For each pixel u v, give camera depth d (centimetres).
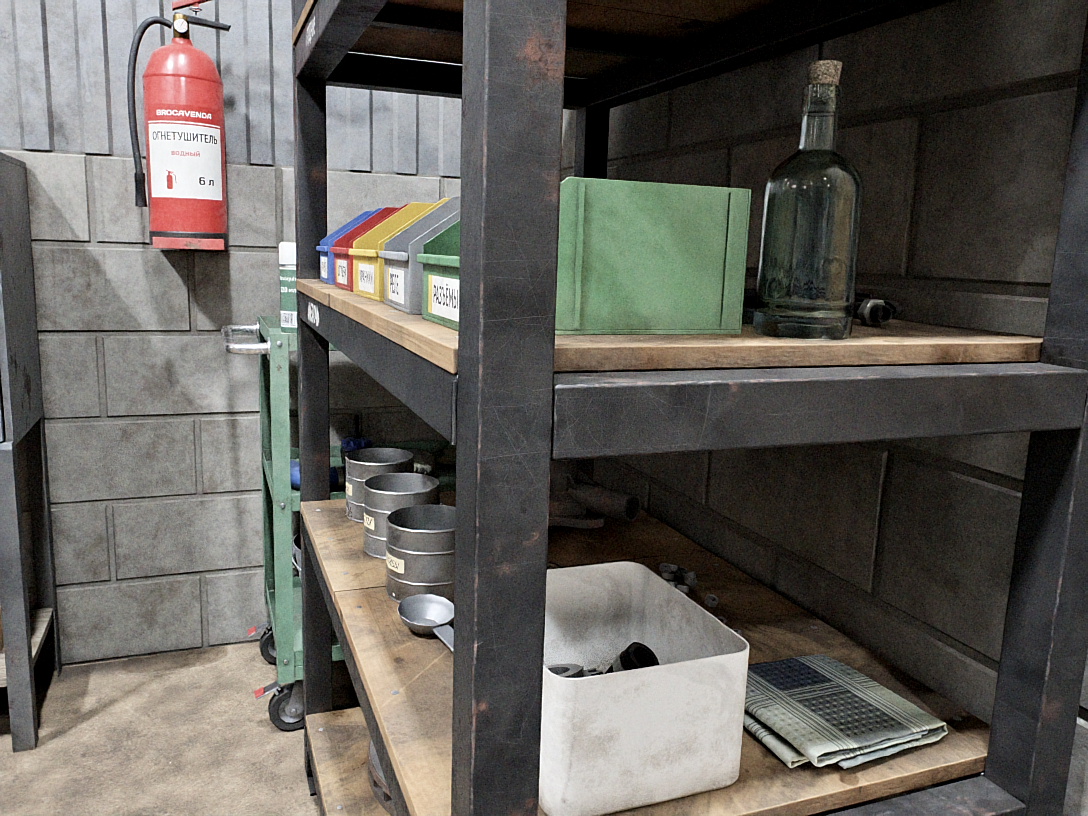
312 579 160.3
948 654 98.4
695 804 74.4
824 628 110.7
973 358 73.8
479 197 51.0
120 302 198.0
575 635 94.7
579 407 55.2
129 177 194.3
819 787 77.4
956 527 96.8
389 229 112.8
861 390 63.3
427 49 142.4
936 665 100.1
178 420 207.2
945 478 98.1
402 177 216.1
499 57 49.4
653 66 138.9
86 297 195.3
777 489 127.2
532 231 52.0
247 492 216.3
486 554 54.7
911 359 71.3
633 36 129.2
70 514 202.0
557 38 50.5
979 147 92.2
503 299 52.1
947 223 96.5
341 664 213.5
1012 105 88.3
